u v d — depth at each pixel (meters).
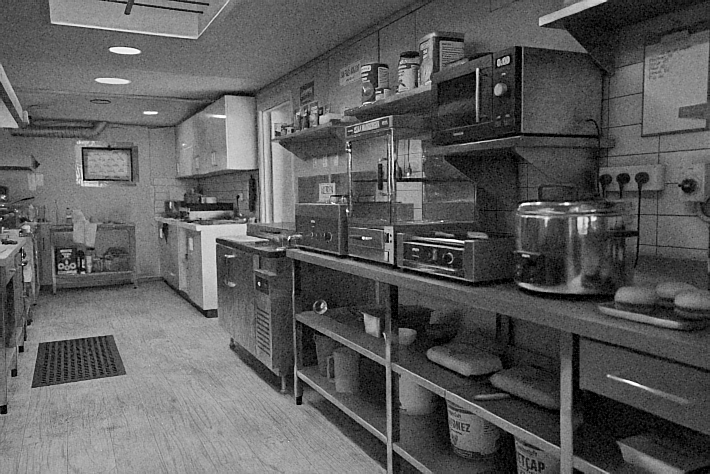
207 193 8.047
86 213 7.944
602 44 2.039
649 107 1.949
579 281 1.626
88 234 7.418
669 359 1.249
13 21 3.501
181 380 3.855
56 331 5.348
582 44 1.999
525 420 1.738
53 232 7.679
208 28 3.632
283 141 4.646
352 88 3.931
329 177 4.335
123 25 3.696
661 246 1.939
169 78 5.176
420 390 2.631
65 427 3.118
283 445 2.832
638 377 1.301
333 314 3.293
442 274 2.050
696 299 1.342
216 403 3.417
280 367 3.500
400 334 2.662
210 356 4.414
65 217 7.839
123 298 7.010
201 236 5.704
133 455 2.761
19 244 4.316
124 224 7.617
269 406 3.352
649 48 1.942
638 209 1.935
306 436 2.931
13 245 4.162
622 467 1.445
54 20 3.534
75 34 3.774
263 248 3.631
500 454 2.248
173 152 8.381
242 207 6.486
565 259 1.634
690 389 1.195
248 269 3.822
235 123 5.784
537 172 2.423
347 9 3.307
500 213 2.639
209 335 5.077
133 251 7.694
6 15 3.388
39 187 7.691
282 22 3.538
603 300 1.651
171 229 7.295
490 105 2.033
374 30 3.589
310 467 2.601
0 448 2.883
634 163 2.015
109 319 5.823
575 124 2.044
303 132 4.051
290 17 3.441
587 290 1.624
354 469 2.576
